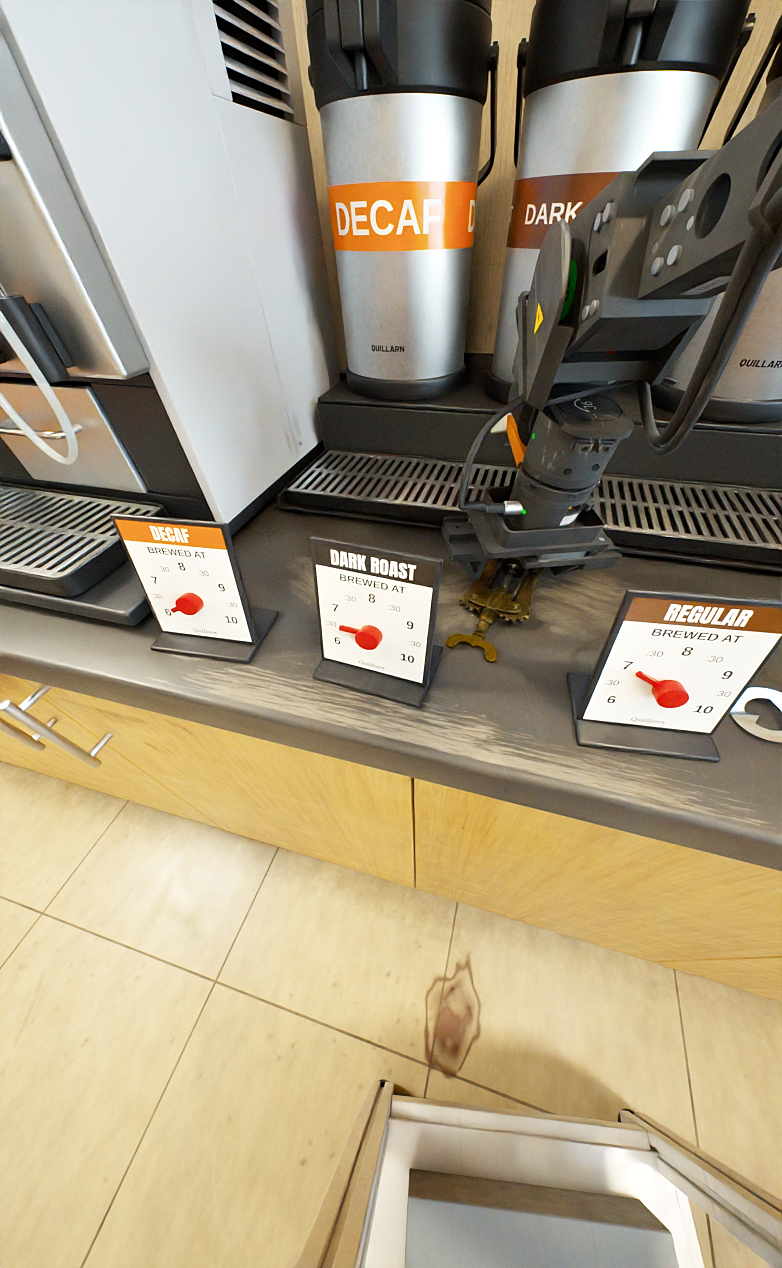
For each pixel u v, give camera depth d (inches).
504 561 15.37
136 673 13.03
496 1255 19.19
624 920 22.82
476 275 22.60
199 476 15.62
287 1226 25.18
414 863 27.35
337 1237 12.49
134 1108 28.67
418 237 15.97
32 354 10.91
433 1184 21.71
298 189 17.43
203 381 14.56
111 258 10.81
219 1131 27.87
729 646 9.13
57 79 8.99
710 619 8.80
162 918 36.53
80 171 9.74
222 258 14.29
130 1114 28.48
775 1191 25.79
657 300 6.94
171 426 14.35
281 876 38.73
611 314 7.01
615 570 16.41
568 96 12.68
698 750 10.59
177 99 11.64
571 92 12.59
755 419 17.26
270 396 18.40
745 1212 17.00
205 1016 31.95
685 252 5.76
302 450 21.96
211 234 13.65
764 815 9.63
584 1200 21.64
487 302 23.36
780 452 17.47
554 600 15.18
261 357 17.29
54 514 16.34
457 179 15.32
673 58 11.61
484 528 13.24
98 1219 25.48
